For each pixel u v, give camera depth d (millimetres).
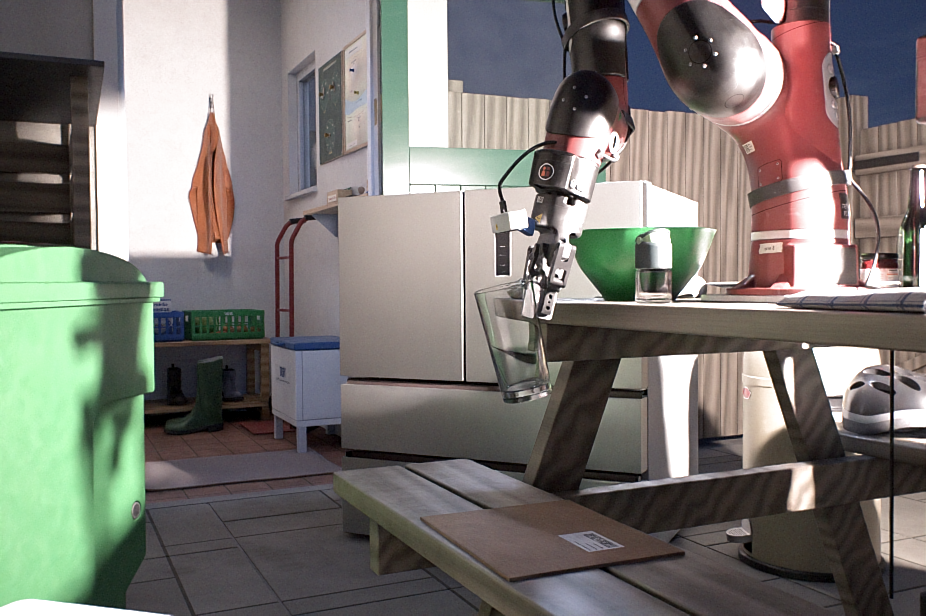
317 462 3763
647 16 1202
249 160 5360
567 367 1550
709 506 1622
